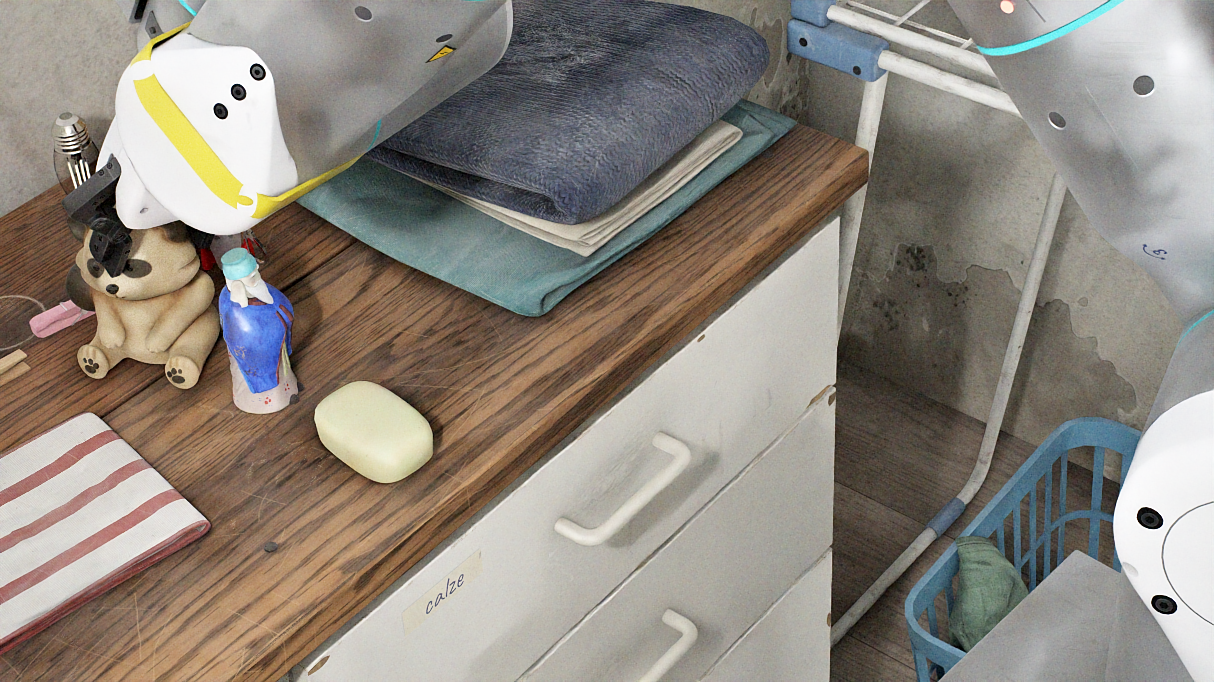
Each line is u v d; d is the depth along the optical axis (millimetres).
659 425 1485
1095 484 2256
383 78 928
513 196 1416
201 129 972
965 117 2338
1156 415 824
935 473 2521
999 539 2153
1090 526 2286
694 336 1481
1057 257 2359
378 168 1542
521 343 1401
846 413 2615
